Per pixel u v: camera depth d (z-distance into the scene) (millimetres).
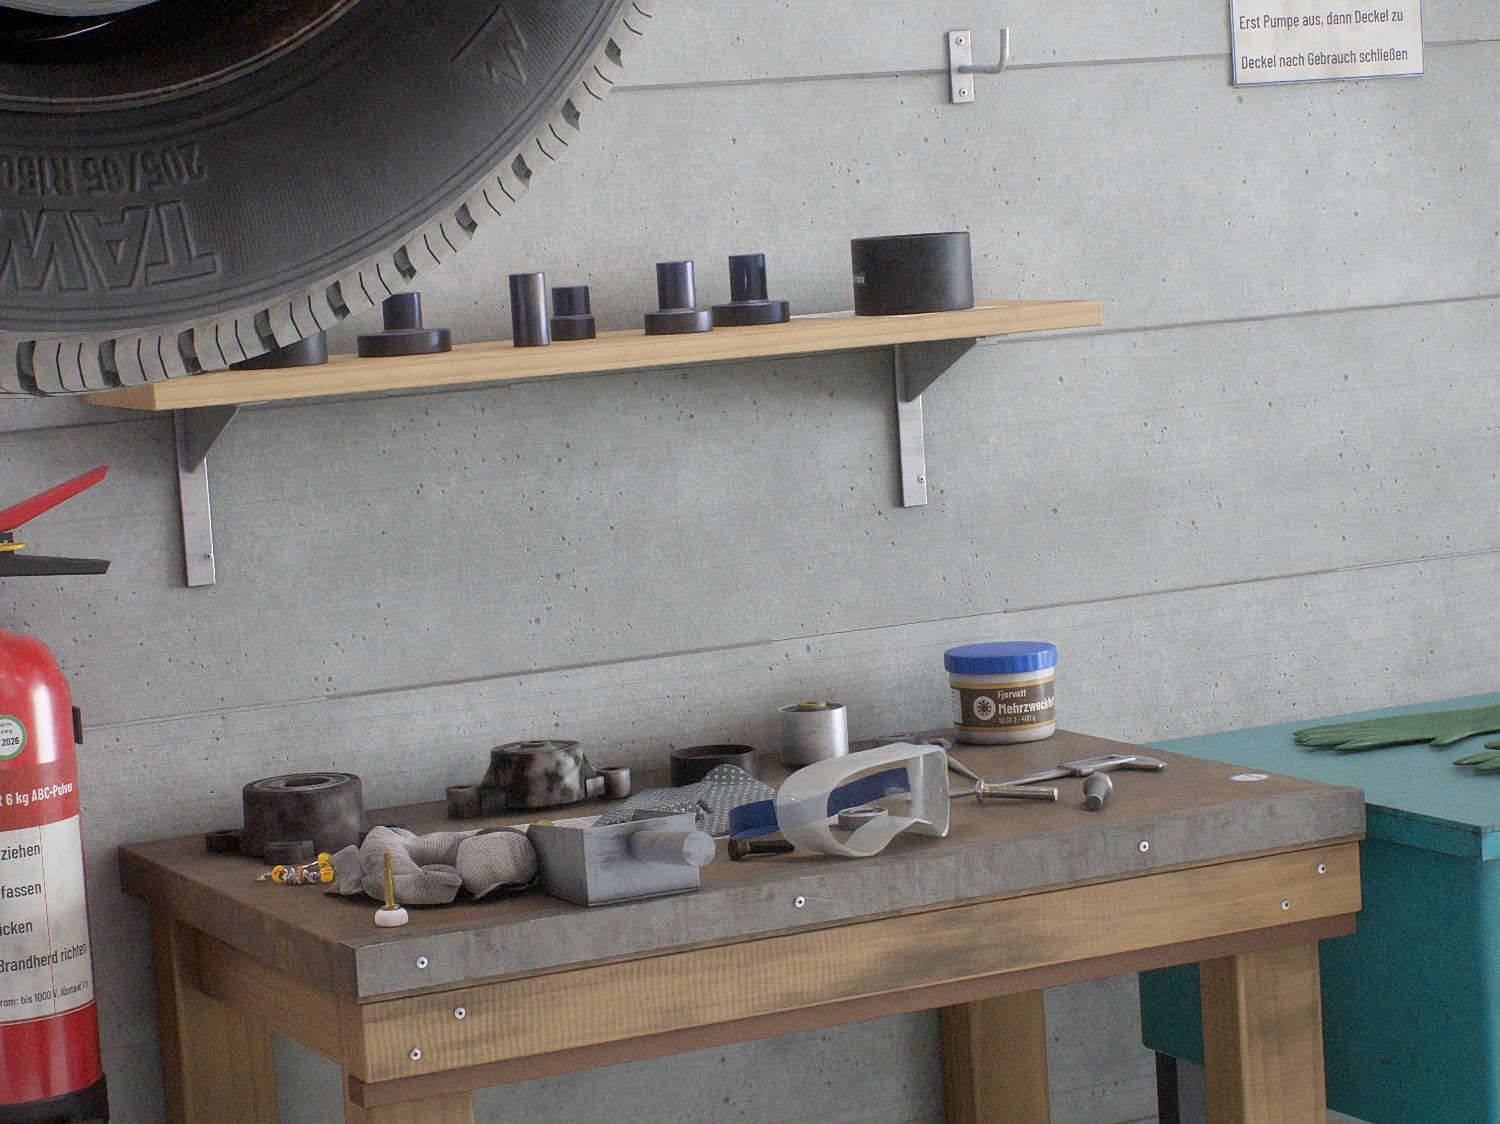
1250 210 3653
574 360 3132
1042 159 3548
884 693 3509
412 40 1642
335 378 3041
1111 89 3577
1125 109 3585
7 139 1571
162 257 1588
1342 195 3699
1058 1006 3613
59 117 1587
